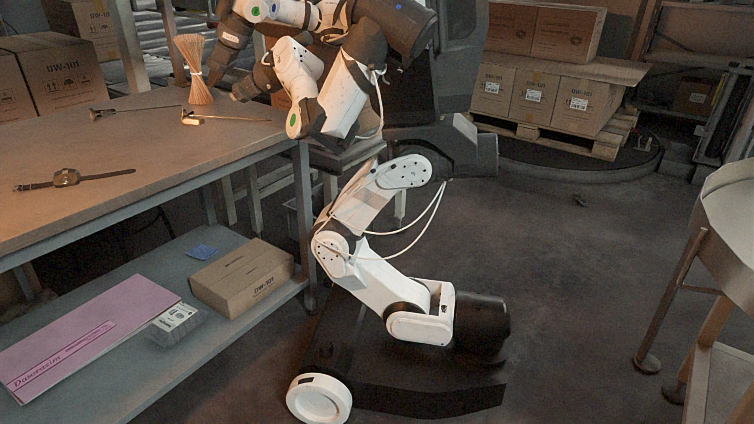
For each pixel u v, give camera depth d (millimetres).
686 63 3519
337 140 978
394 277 1434
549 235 2366
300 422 1425
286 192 2709
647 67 3189
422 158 1117
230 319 1518
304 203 1555
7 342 1423
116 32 1944
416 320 1371
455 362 1428
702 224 898
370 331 1534
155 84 2448
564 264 2154
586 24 3104
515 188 2810
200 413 1445
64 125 1339
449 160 1135
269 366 1609
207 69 2736
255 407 1468
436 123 1102
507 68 3139
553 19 3210
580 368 1628
